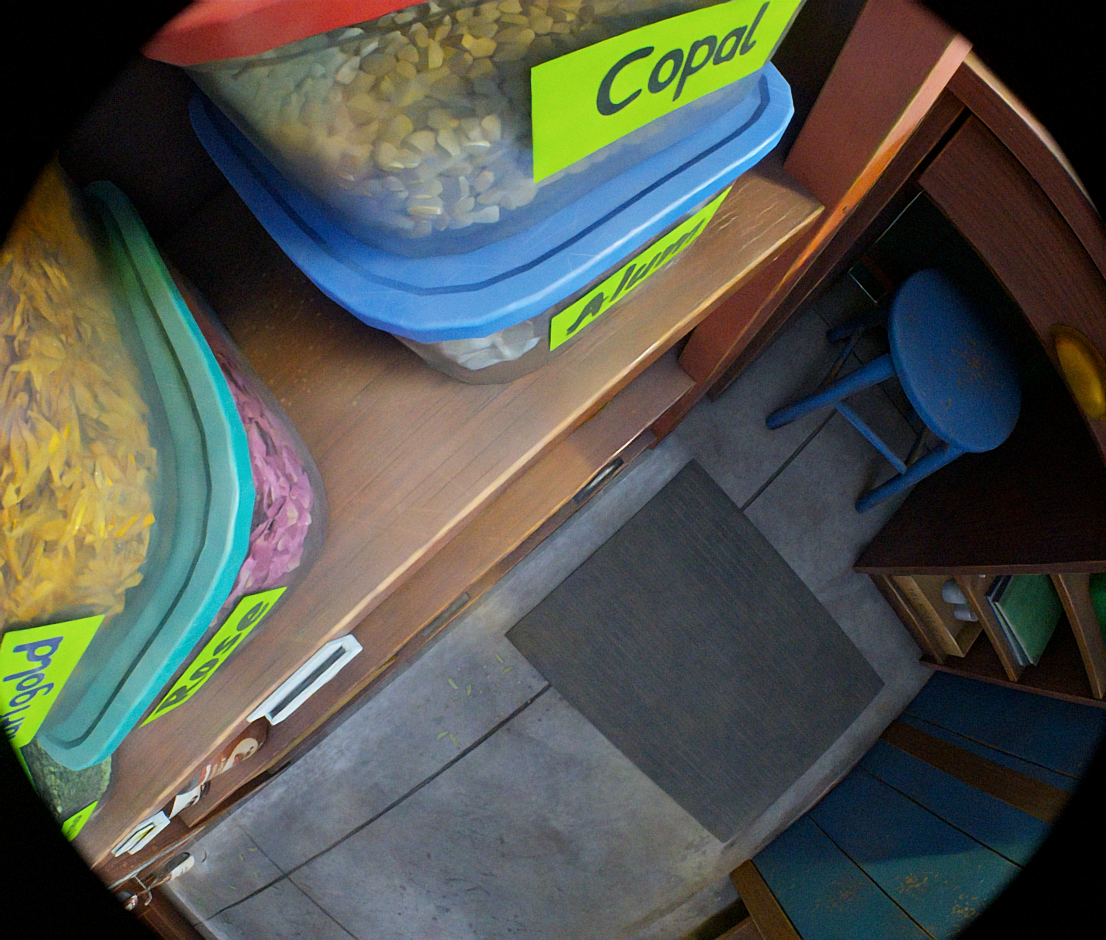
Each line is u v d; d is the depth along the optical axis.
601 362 0.268
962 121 0.293
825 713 1.002
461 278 0.156
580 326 0.235
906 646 1.021
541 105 0.094
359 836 0.984
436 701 1.027
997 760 0.609
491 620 1.047
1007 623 0.653
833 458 1.077
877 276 0.974
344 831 0.985
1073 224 0.198
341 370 0.270
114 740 0.138
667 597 1.041
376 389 0.269
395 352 0.271
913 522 0.939
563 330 0.220
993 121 0.203
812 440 1.082
